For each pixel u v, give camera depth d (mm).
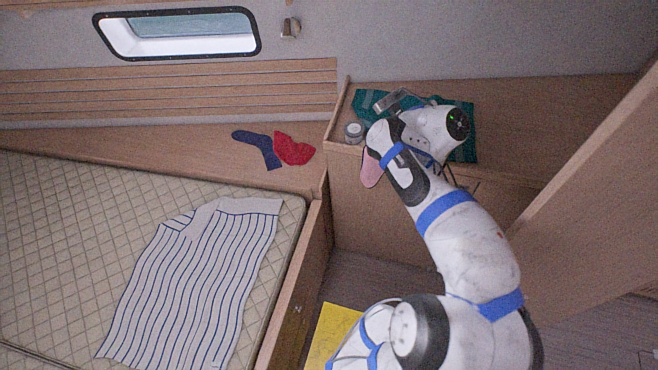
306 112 1483
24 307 1146
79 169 1451
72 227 1300
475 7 1087
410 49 1220
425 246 1596
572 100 1225
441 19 1123
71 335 1089
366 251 1843
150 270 1183
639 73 1268
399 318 462
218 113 1499
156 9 1115
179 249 1218
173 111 1495
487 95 1264
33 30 1188
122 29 1258
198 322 1072
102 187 1392
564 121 1177
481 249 465
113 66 1305
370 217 1508
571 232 651
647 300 1712
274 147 1445
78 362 1048
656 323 1655
